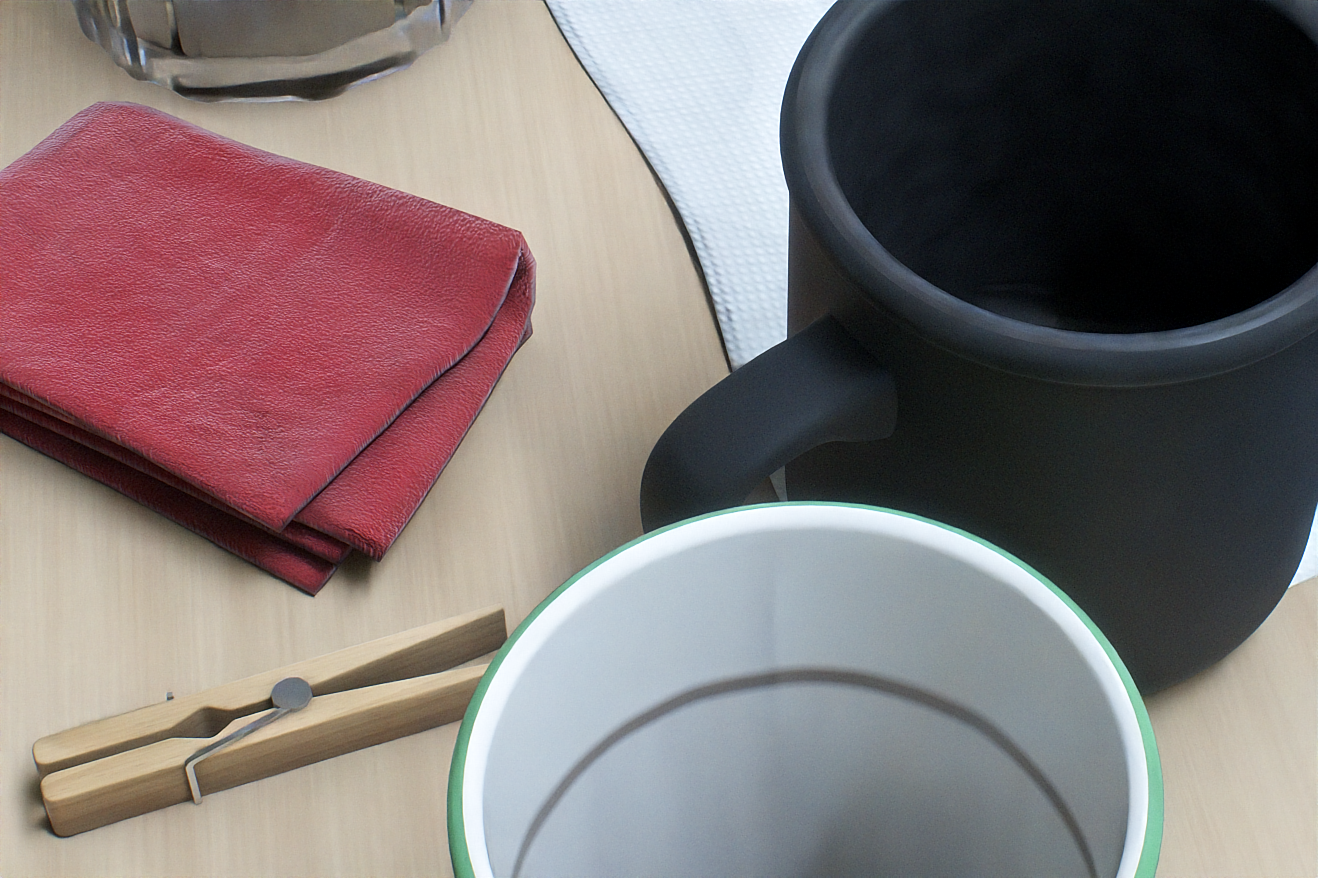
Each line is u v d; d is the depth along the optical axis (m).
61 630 0.447
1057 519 0.393
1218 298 0.461
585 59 0.541
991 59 0.433
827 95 0.396
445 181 0.518
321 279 0.479
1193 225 0.454
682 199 0.513
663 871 0.385
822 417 0.380
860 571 0.349
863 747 0.374
